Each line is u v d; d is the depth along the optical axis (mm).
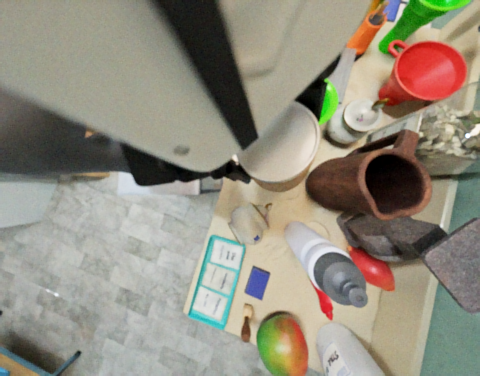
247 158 104
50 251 1315
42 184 1286
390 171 209
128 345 1171
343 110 278
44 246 1326
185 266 1196
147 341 1162
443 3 279
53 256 1308
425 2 253
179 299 1173
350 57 325
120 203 1303
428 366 227
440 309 232
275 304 327
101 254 1270
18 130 199
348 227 292
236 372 1083
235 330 328
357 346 264
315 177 272
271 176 96
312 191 289
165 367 1130
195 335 1135
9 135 194
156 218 1259
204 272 344
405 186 190
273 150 97
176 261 1206
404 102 347
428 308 238
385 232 226
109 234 1282
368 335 305
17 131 199
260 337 277
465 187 246
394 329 269
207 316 333
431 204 271
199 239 1208
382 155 183
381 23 299
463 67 270
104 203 1317
